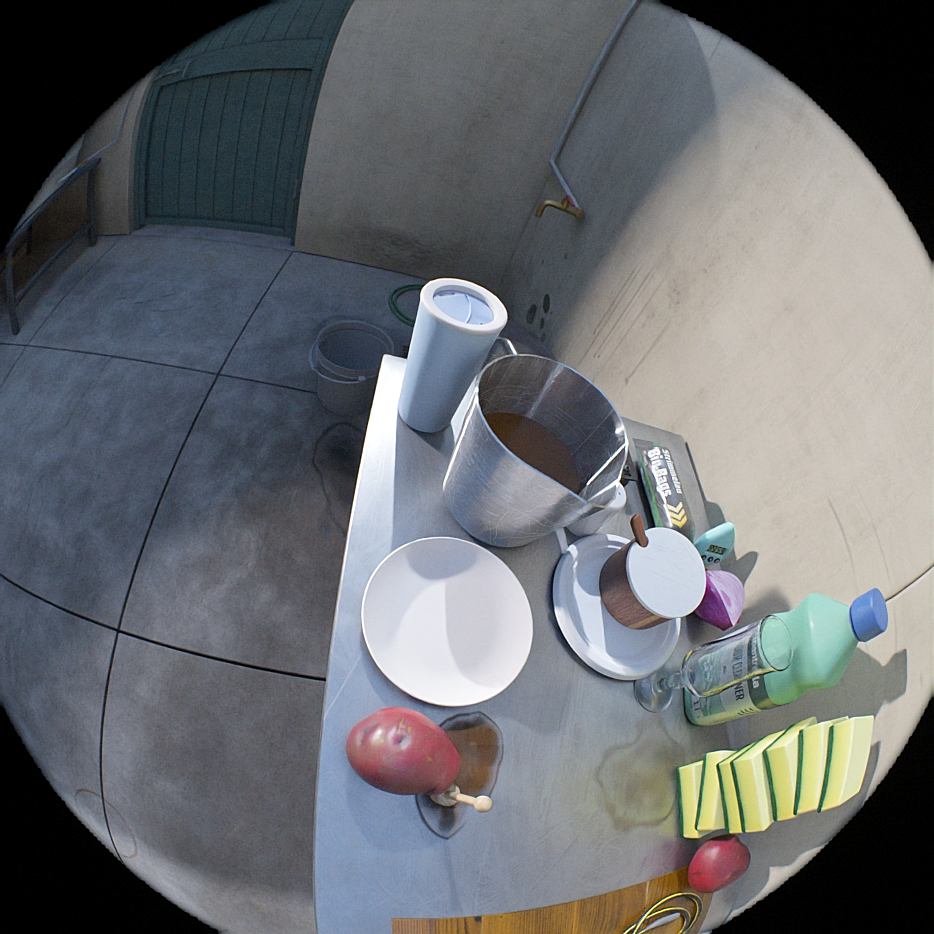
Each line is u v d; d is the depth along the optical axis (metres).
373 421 0.524
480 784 0.337
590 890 0.290
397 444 0.516
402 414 0.529
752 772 0.281
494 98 1.462
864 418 0.380
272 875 0.728
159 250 1.822
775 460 0.522
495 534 0.453
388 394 0.556
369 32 1.146
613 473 0.398
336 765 0.313
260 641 1.086
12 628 0.754
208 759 0.861
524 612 0.429
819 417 0.453
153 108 1.231
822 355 0.451
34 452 1.073
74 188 1.395
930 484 0.271
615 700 0.419
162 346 1.504
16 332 1.234
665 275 0.839
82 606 0.927
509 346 0.454
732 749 0.416
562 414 0.486
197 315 1.649
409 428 0.535
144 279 1.676
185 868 0.628
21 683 0.677
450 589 0.429
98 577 0.993
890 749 0.204
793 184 0.467
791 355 0.507
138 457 1.235
